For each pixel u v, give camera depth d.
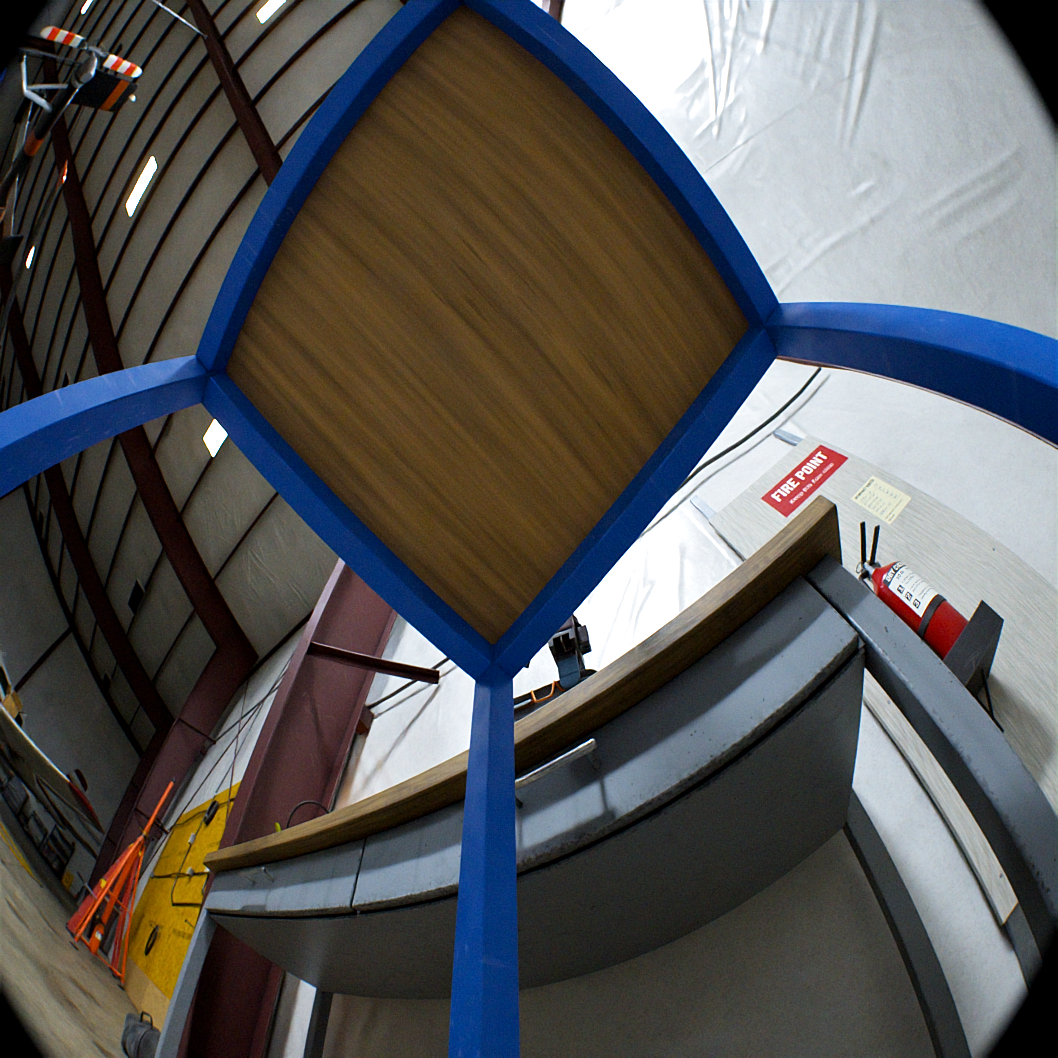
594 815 0.387
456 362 0.390
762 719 0.333
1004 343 0.073
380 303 0.366
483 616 0.489
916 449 0.915
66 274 4.553
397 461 0.423
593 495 0.440
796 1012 0.317
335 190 0.319
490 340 0.383
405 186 0.325
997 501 0.508
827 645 0.326
